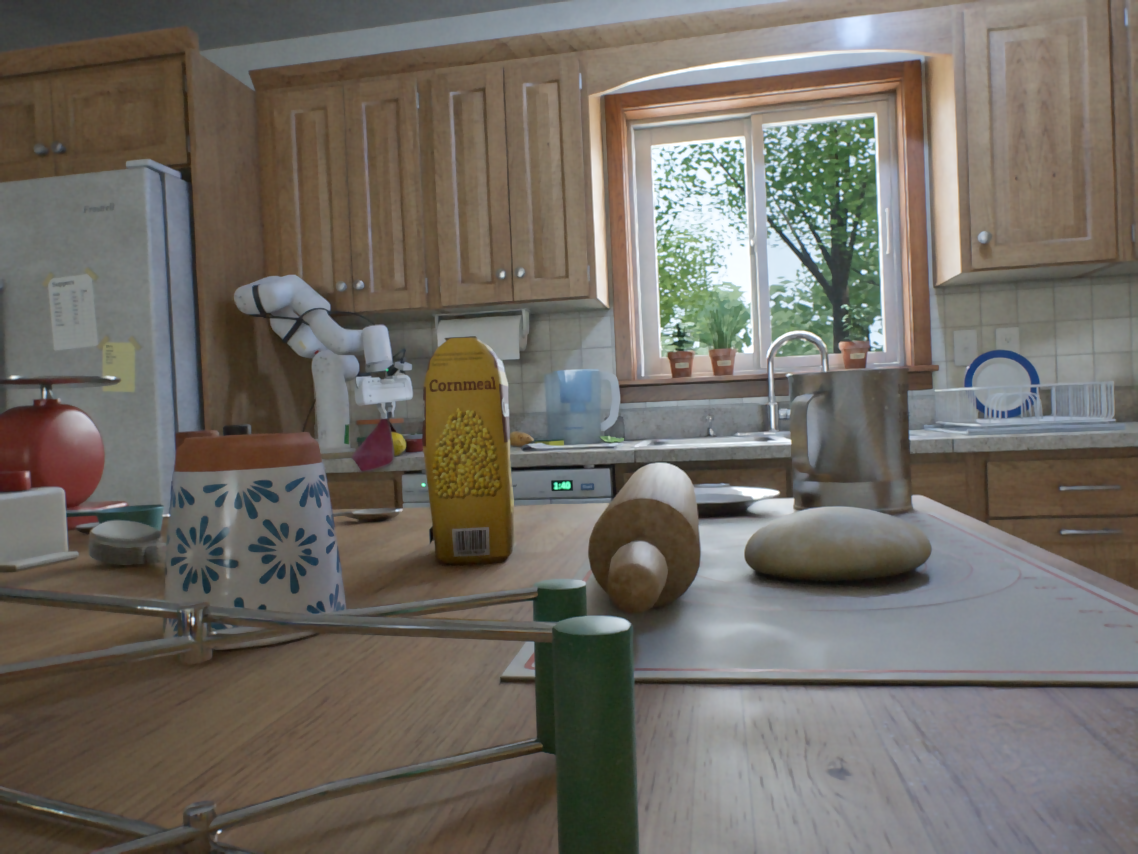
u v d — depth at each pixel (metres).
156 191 2.249
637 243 2.910
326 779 0.246
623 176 2.774
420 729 0.282
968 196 2.309
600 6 2.789
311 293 2.392
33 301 2.282
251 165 2.653
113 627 0.449
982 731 0.260
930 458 2.087
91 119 2.450
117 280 2.234
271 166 2.689
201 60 2.411
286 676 0.348
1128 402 2.512
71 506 0.955
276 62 3.004
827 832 0.203
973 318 2.597
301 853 0.204
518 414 2.868
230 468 0.399
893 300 2.740
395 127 2.596
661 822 0.212
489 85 2.531
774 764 0.243
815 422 0.778
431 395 0.586
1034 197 2.267
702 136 2.871
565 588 0.243
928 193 2.619
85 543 0.797
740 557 0.561
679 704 0.295
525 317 2.674
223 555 0.394
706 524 0.724
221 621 0.198
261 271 2.687
